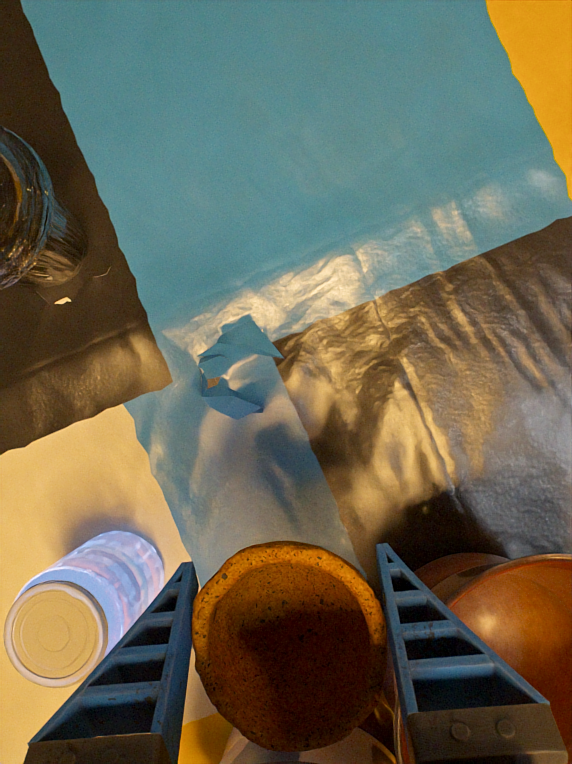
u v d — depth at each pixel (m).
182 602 0.208
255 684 0.225
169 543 0.471
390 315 0.459
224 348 0.462
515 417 0.453
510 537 0.452
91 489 0.476
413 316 0.459
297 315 0.465
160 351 0.468
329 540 0.462
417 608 0.200
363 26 0.463
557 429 0.450
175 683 0.186
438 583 0.378
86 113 0.479
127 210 0.476
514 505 0.452
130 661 0.193
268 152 0.468
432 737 0.158
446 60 0.459
